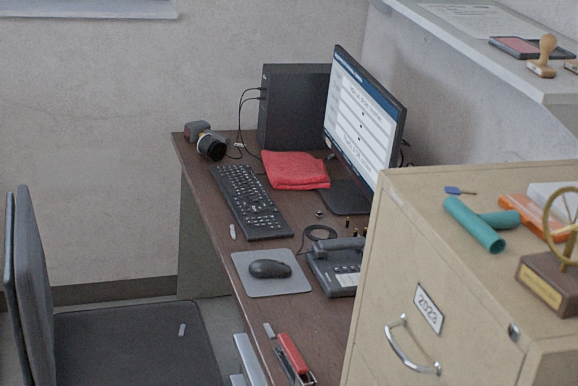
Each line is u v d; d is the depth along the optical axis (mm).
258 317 1738
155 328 2081
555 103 1301
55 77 2419
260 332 1690
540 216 1055
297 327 1720
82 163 2595
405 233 1101
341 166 2508
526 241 1020
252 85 2647
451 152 2155
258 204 2185
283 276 1875
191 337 2061
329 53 2678
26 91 2412
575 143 1648
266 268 1855
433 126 2246
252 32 2549
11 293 1558
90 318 2096
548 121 1732
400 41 2420
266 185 2330
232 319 2893
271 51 2605
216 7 2468
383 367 1203
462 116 2087
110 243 2786
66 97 2462
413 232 1077
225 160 2458
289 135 2539
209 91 2608
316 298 1828
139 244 2827
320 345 1672
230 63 2580
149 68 2500
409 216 1086
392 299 1157
